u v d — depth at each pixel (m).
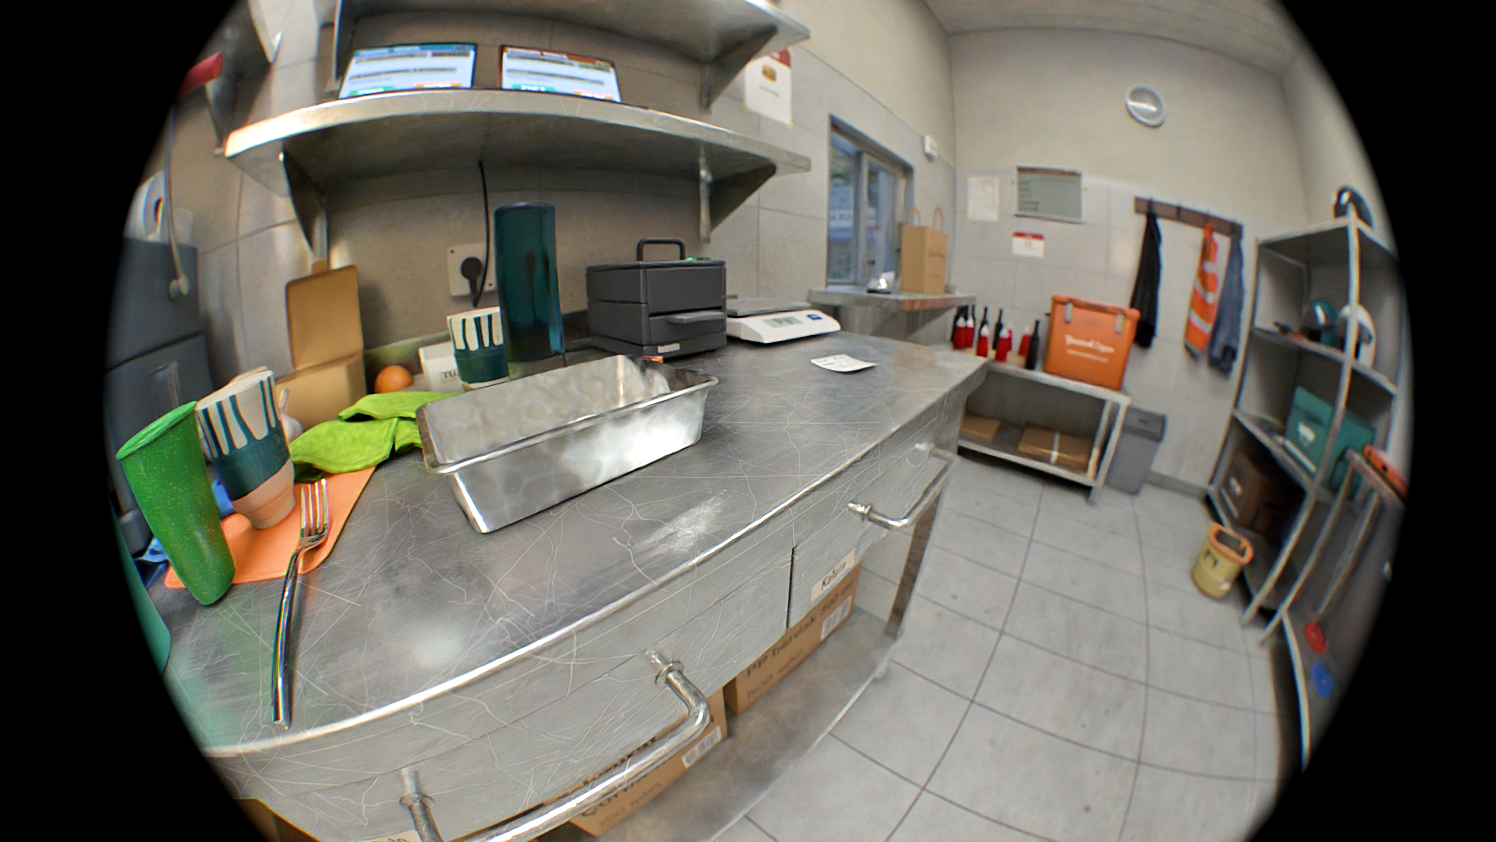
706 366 0.512
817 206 1.186
